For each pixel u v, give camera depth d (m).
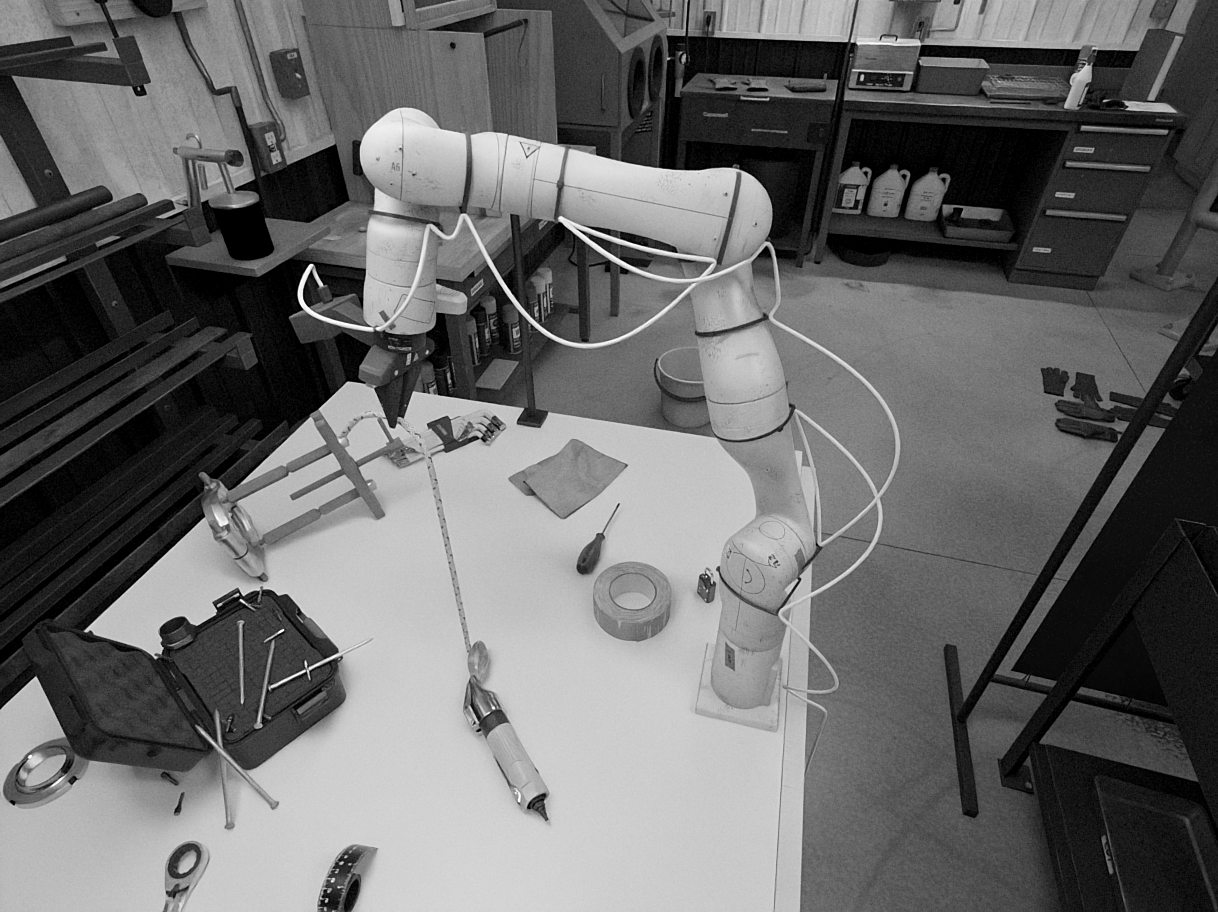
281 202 2.043
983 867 1.529
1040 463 2.638
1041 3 3.567
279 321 2.119
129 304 1.633
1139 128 3.298
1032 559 2.248
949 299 3.749
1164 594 1.185
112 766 0.969
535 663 1.097
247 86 1.856
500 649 1.118
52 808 0.925
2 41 1.308
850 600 2.112
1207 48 5.812
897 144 4.121
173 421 1.741
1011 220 3.949
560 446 1.543
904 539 2.318
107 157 1.529
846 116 3.614
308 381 2.297
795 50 3.980
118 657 0.952
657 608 1.124
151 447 1.640
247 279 1.767
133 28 1.522
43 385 1.365
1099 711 1.825
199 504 1.508
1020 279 3.887
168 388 1.392
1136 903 1.312
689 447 1.541
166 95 1.638
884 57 3.586
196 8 1.613
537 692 1.057
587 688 1.062
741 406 0.754
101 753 0.776
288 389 2.207
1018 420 2.860
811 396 3.000
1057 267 3.771
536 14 2.299
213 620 1.075
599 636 1.138
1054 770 1.513
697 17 4.014
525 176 0.637
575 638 1.135
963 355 3.277
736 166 0.673
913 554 2.264
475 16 2.209
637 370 3.169
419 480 1.450
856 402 2.964
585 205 0.653
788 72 4.055
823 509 2.433
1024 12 3.605
